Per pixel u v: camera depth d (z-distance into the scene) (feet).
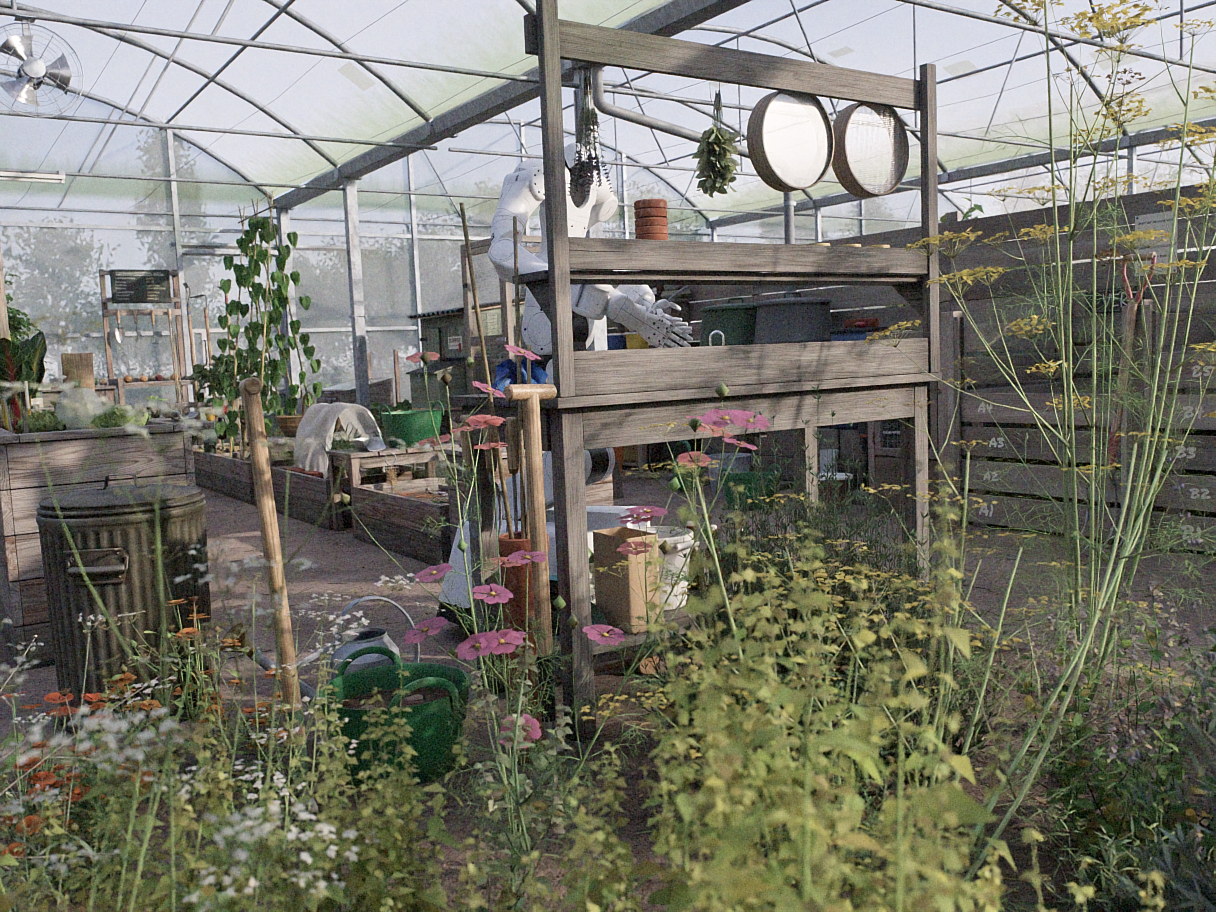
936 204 9.693
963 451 16.374
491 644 4.938
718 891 2.015
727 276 8.447
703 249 8.198
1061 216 18.108
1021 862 5.779
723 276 8.423
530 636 7.434
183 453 11.226
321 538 17.831
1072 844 5.945
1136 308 13.739
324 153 30.844
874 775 2.440
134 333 34.305
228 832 2.135
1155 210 16.763
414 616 12.071
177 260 34.872
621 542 8.441
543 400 7.666
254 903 2.913
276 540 6.689
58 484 10.570
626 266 7.795
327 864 2.340
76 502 8.389
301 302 23.553
